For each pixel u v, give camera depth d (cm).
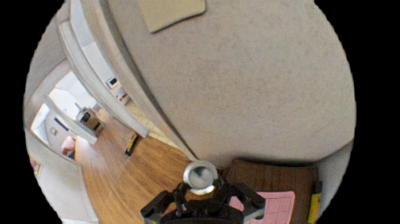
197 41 7.1
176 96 15.7
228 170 32.9
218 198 6.2
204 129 21.7
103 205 48.6
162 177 87.0
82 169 96.8
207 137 25.1
